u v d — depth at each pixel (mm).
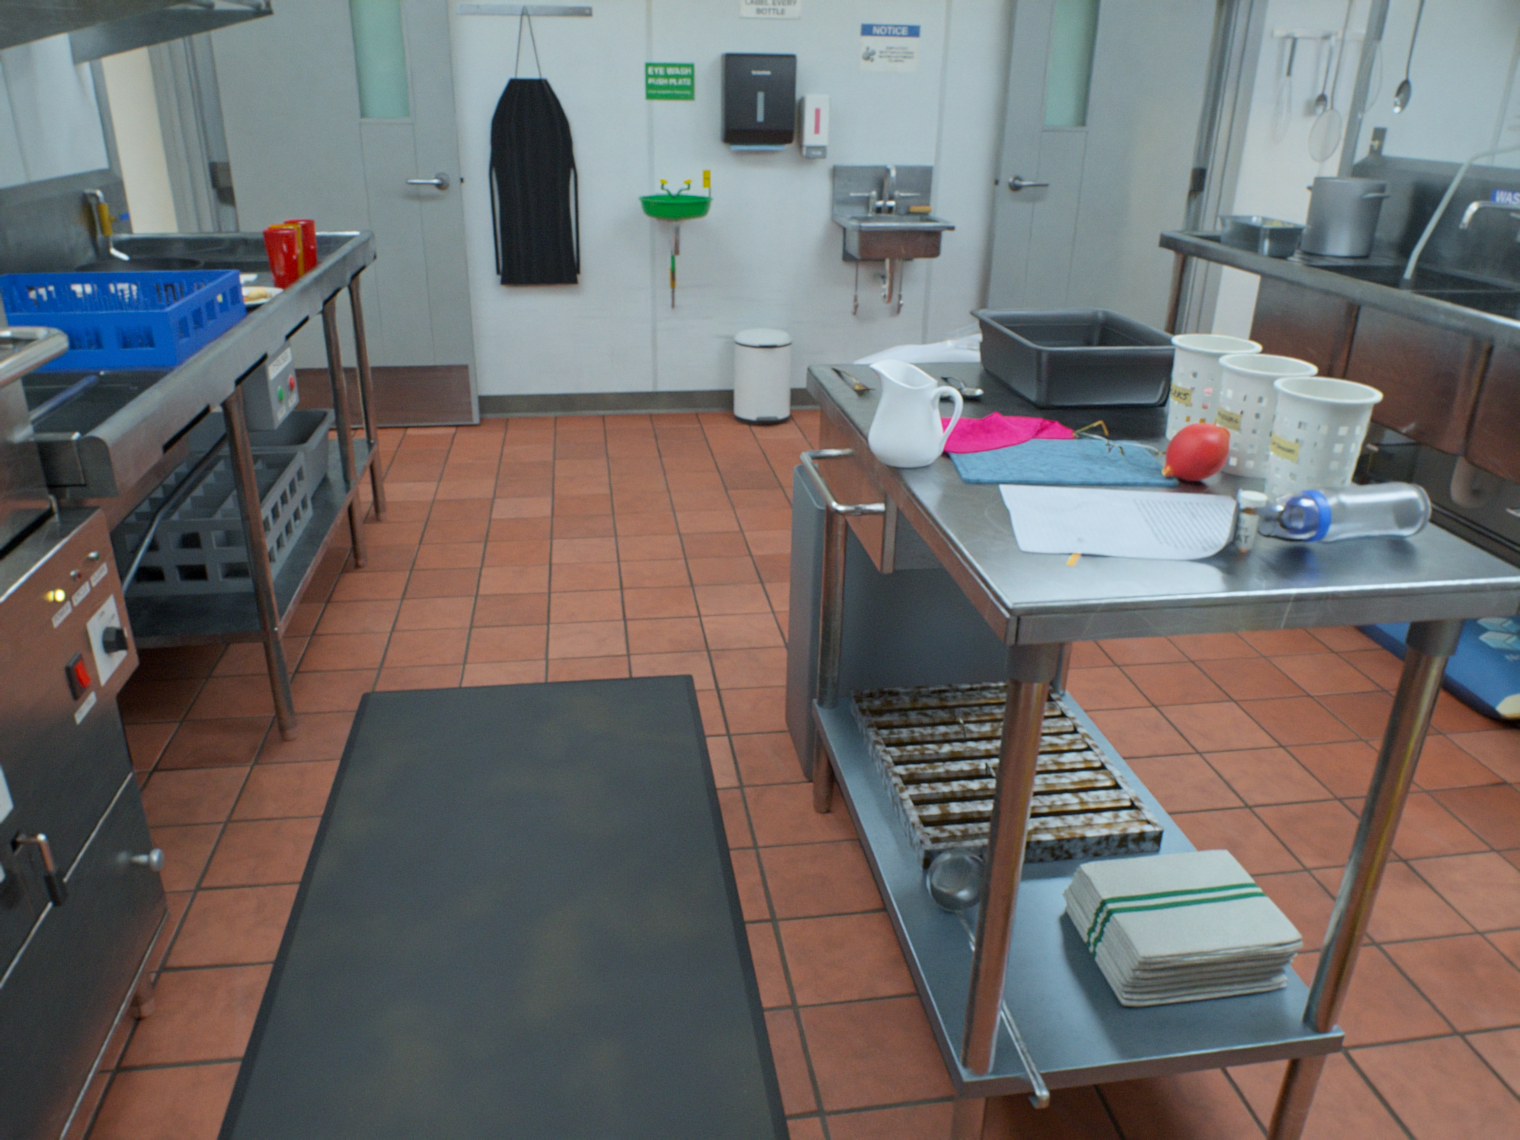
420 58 4187
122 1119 1577
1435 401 2684
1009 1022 1445
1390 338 2826
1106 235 4846
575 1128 1574
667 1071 1669
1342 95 4897
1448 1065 1699
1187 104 4670
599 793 2323
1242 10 4548
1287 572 1147
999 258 4818
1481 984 1858
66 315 2034
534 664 2845
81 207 2997
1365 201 3504
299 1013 1759
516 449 4494
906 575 2212
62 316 2034
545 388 4907
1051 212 4771
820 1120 1604
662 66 4453
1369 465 3660
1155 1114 1615
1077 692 2755
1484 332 2449
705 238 4750
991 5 4542
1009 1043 1416
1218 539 1227
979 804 1820
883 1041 1737
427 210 4406
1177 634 1106
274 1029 1727
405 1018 1754
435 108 4263
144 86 4215
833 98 4599
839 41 4515
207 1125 1572
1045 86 4555
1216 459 1375
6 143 2740
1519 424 2439
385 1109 1596
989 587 1115
